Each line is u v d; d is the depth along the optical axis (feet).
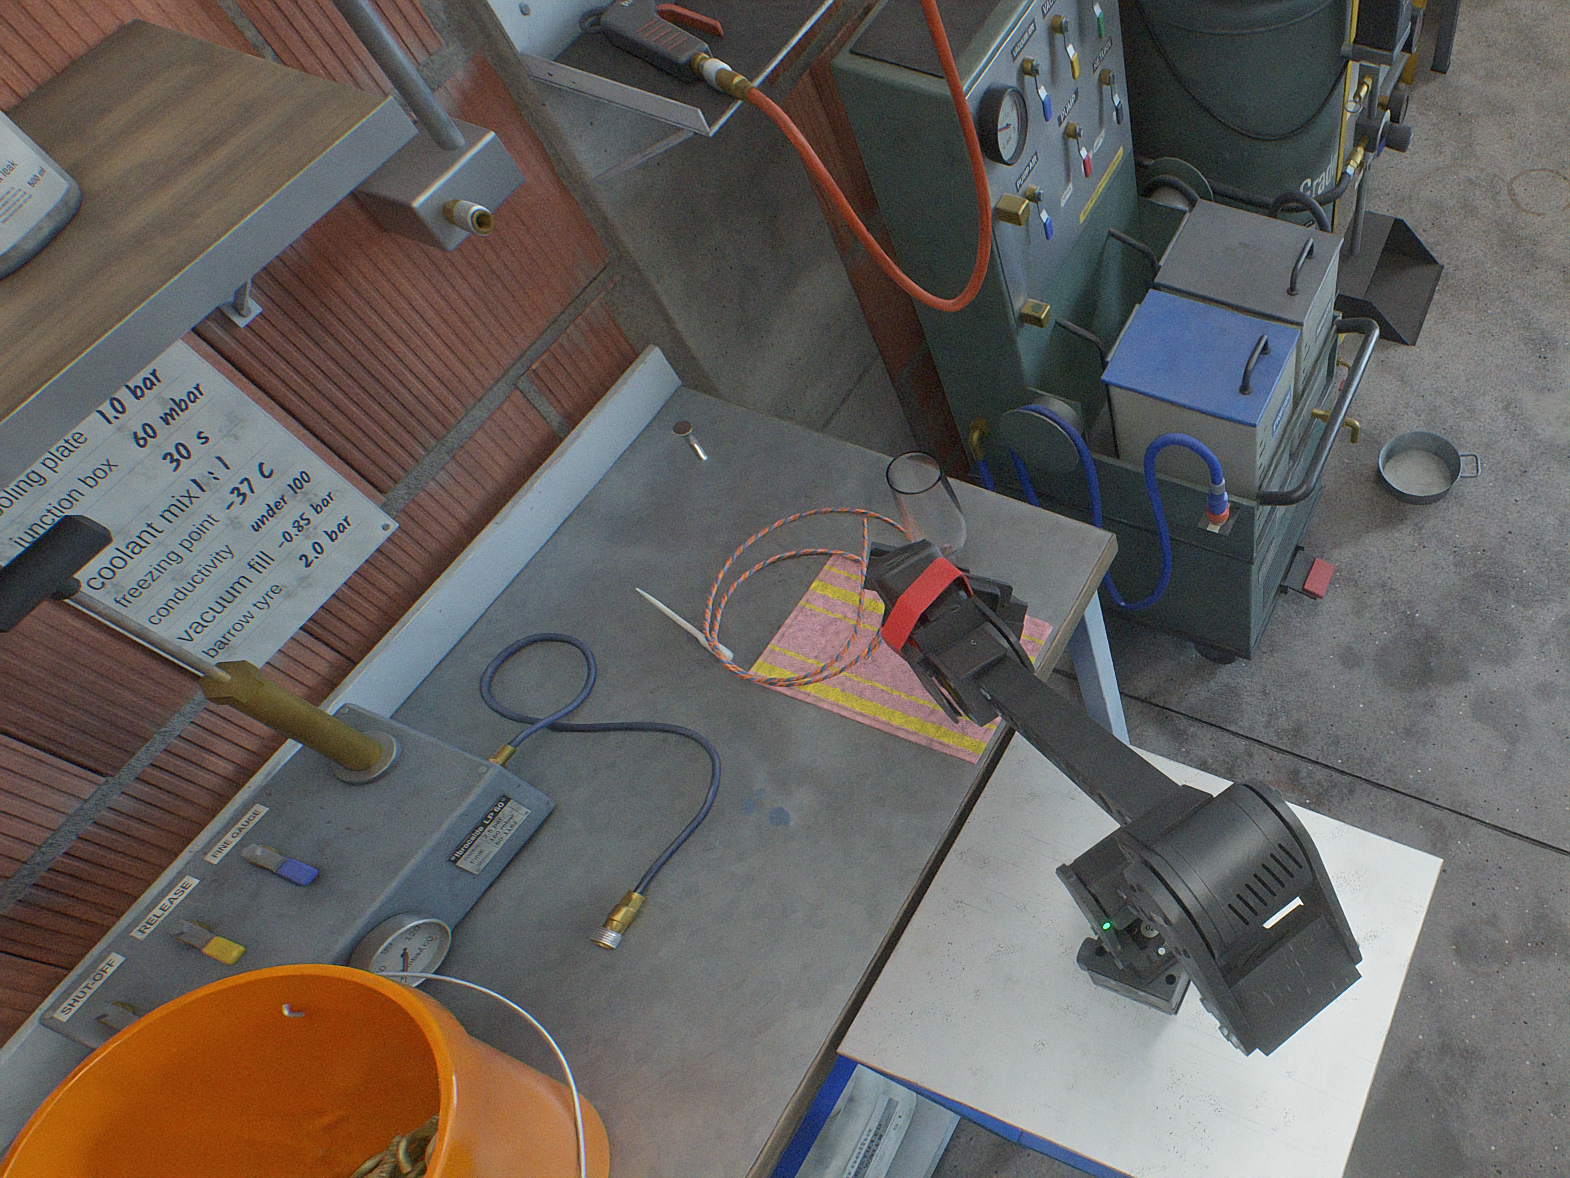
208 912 3.164
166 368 3.009
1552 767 6.931
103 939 3.276
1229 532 5.376
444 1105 2.398
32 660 2.973
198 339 3.073
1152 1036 3.342
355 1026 2.792
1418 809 6.793
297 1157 2.922
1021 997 3.393
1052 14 4.447
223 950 3.042
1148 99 5.982
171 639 3.235
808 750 3.771
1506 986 6.303
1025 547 4.164
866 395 5.770
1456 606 7.475
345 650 3.734
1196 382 5.077
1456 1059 6.118
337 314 3.362
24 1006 3.245
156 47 2.684
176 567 3.184
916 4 4.203
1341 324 5.935
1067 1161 5.455
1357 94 5.806
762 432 4.396
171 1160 2.641
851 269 5.454
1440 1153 5.901
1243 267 5.410
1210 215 5.569
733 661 3.926
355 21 3.005
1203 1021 3.363
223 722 3.459
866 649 3.920
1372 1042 3.340
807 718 3.826
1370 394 8.331
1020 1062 3.307
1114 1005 3.384
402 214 3.278
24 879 3.133
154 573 3.141
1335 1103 3.260
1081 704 7.109
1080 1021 3.361
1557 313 8.707
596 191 3.944
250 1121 2.786
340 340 3.392
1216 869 1.708
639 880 3.561
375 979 2.517
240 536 3.305
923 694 3.859
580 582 4.068
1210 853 1.718
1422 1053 6.130
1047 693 2.476
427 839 3.261
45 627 2.975
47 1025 3.032
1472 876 6.599
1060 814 3.668
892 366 6.028
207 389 3.109
